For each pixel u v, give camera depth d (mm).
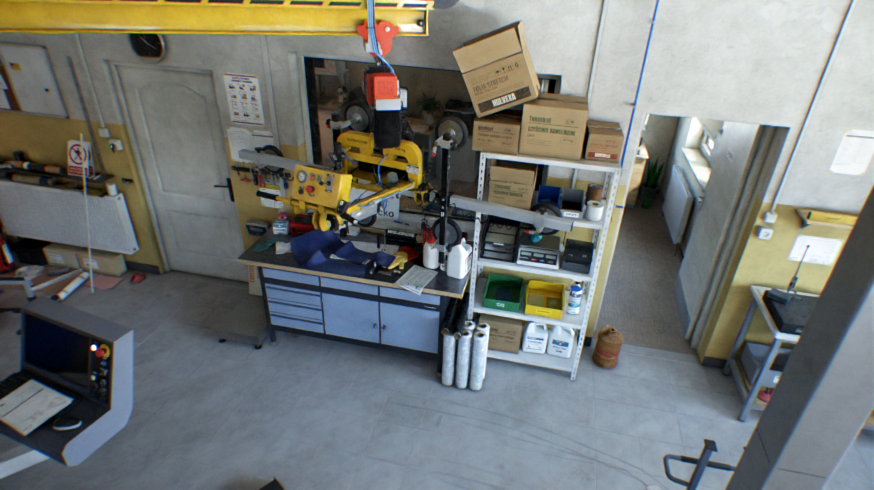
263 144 4278
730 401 4098
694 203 5771
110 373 2451
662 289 5417
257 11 2761
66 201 4842
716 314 4254
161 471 3343
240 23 2769
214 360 4225
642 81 3464
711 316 4361
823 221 3497
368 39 2861
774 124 3428
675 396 4117
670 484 3433
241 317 4489
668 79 3426
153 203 4931
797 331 3450
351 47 3748
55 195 4834
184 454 3458
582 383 4193
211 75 4174
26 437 2372
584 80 3535
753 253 3882
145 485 3254
